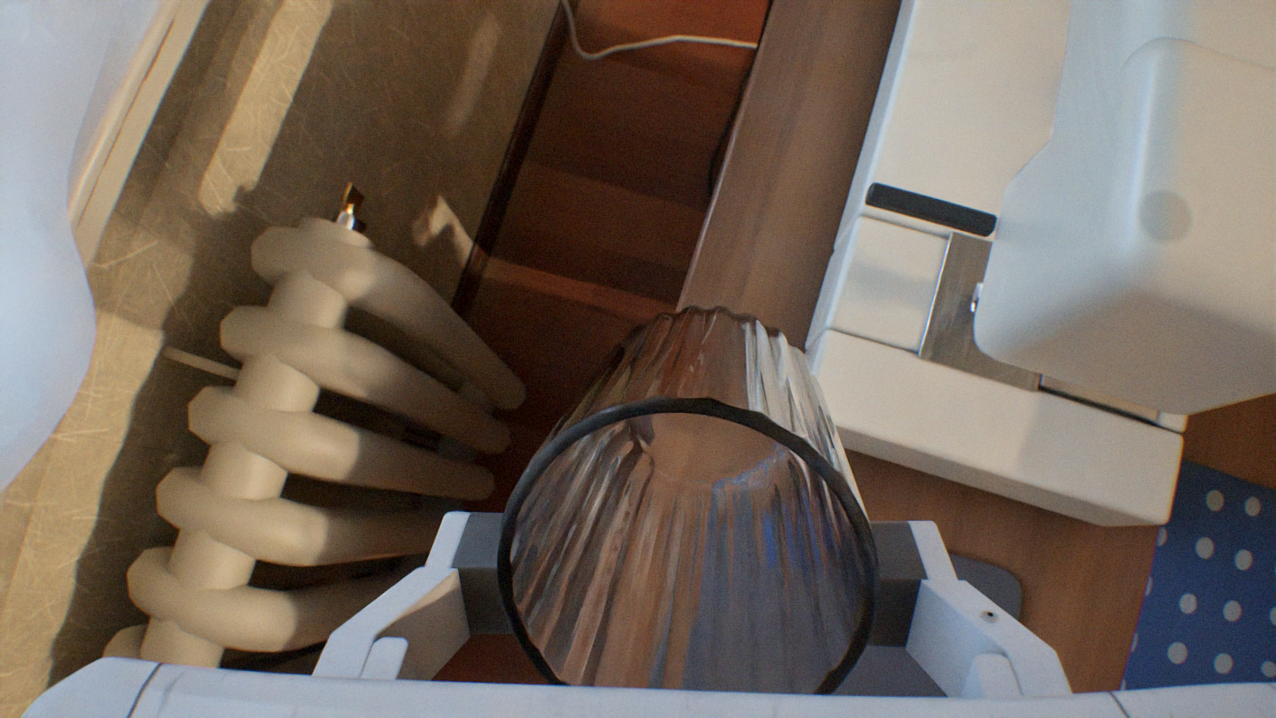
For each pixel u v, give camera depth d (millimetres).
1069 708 106
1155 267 199
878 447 400
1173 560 423
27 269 335
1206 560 421
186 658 499
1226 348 218
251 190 638
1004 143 399
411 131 889
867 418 378
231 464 515
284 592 544
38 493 494
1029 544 430
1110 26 236
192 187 567
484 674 1142
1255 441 433
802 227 469
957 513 435
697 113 1284
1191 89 203
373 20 741
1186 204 197
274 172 661
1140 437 370
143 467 603
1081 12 267
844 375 382
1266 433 433
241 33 565
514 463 1195
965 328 382
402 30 801
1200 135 200
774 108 484
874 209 396
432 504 1004
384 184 863
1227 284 195
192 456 665
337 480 559
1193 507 427
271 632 518
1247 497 426
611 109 1293
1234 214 196
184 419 639
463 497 914
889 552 146
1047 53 407
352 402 776
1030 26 411
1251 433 434
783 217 471
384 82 797
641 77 1300
